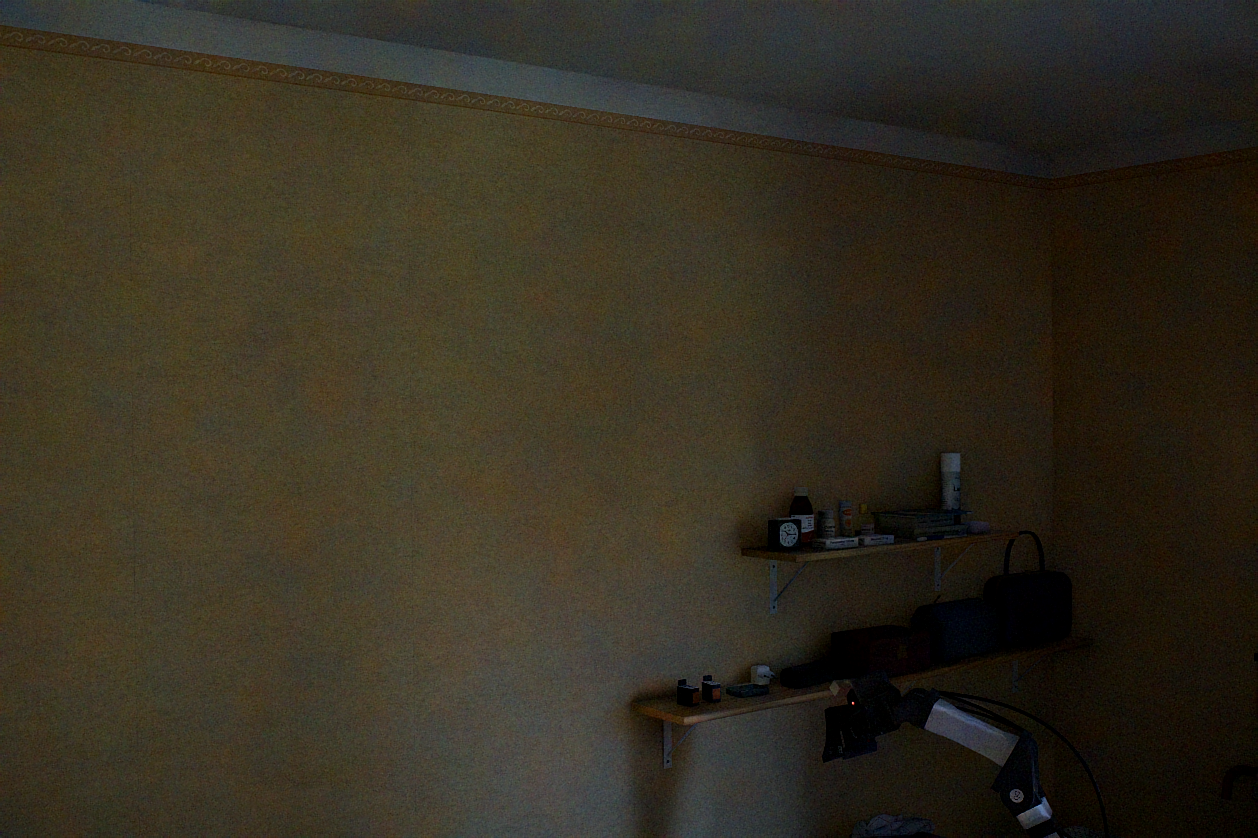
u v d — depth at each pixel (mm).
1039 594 3576
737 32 2562
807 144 3267
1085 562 3765
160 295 2341
